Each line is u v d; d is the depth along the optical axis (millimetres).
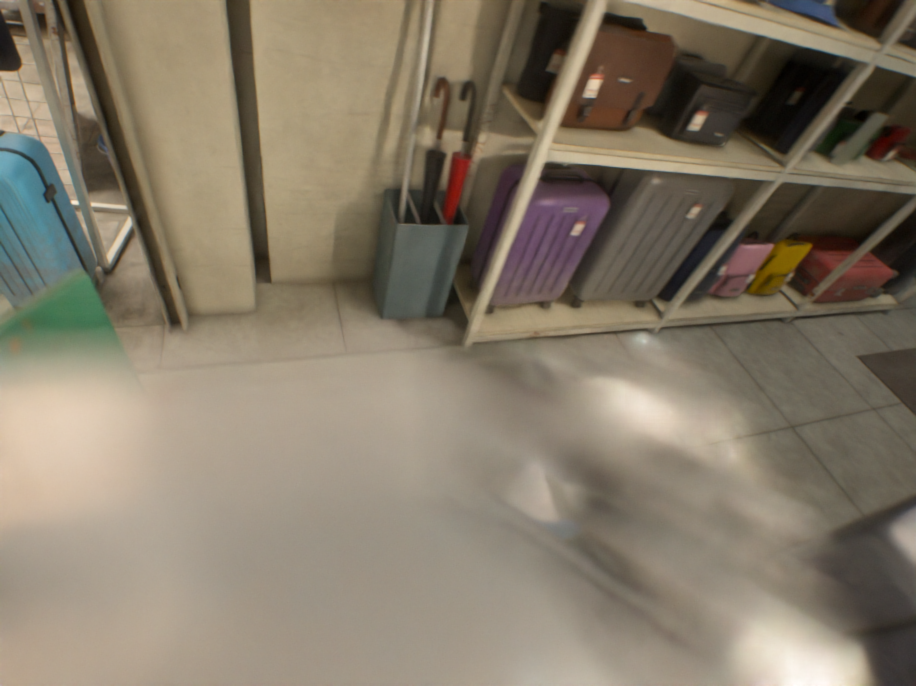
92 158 2073
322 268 1818
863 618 761
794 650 67
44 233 1255
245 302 1646
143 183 1149
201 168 1239
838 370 2283
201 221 1358
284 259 1733
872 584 745
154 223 1232
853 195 2434
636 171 1533
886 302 2684
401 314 1813
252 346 1592
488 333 1763
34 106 2243
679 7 1000
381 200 1654
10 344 208
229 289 1581
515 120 1556
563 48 1242
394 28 1240
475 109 1486
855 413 2089
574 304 1945
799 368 2219
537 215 1461
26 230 1223
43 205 1239
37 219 1221
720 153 1446
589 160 1260
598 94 1212
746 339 2277
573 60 1027
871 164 1797
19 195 1155
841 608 792
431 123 1482
